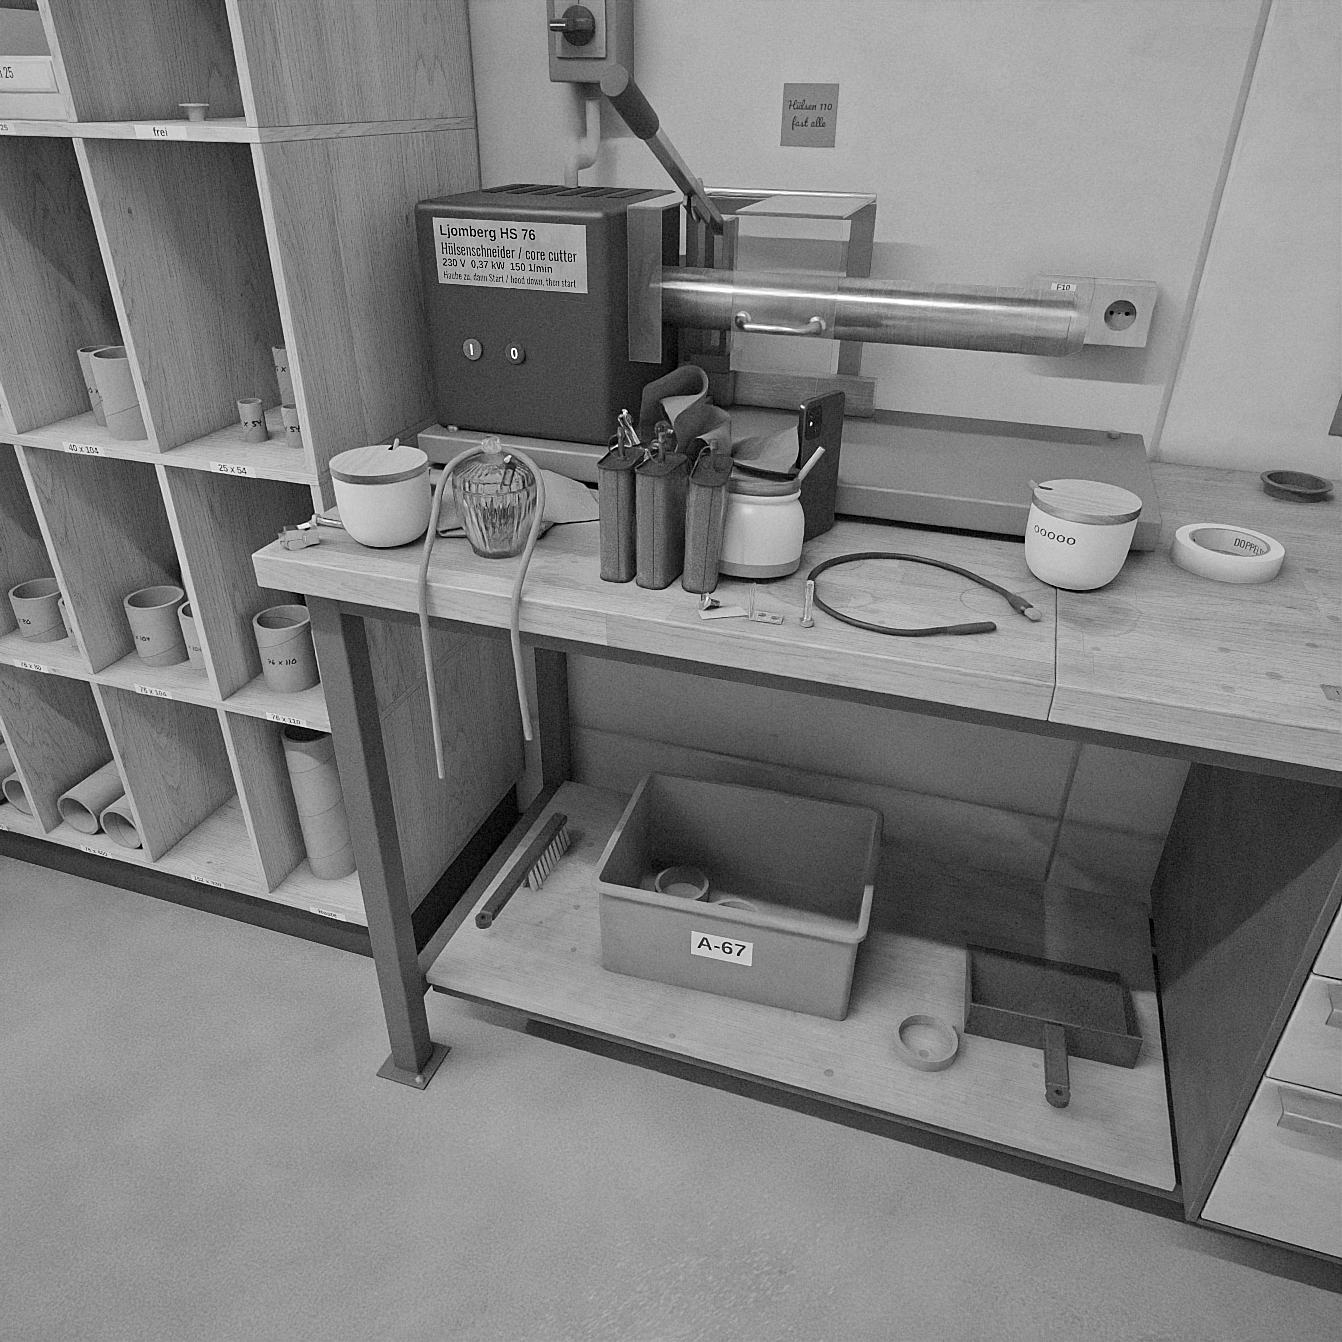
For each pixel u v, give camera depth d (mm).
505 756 1998
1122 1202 1433
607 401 1278
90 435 1431
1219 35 1199
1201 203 1282
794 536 1063
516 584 1038
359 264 1307
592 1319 1291
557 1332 1277
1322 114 1203
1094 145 1289
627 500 1029
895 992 1534
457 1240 1377
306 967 1798
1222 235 1291
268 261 1497
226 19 1347
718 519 1000
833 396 1110
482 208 1212
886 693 960
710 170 1446
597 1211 1414
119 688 1680
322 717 1524
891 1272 1346
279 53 1113
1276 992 1055
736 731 1895
